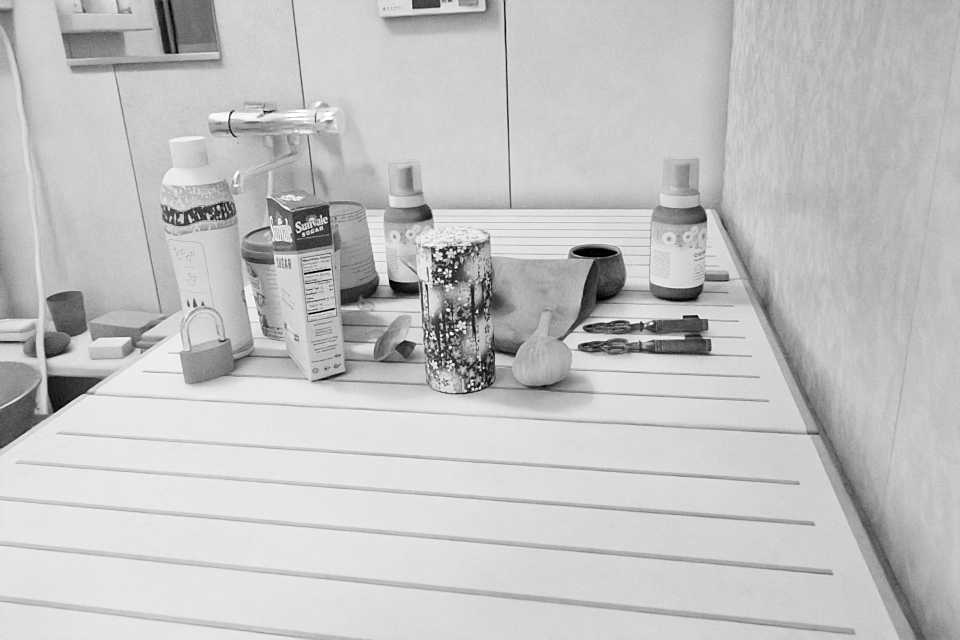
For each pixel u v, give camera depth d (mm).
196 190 741
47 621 449
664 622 425
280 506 548
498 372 745
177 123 1516
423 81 1391
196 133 1515
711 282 969
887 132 503
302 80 1436
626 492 544
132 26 1461
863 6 560
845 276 592
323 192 1503
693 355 761
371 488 563
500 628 427
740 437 608
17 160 1618
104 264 1662
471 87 1377
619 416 650
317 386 734
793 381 696
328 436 641
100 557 503
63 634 438
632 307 897
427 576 470
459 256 660
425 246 666
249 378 759
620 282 917
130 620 446
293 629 433
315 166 1488
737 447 594
